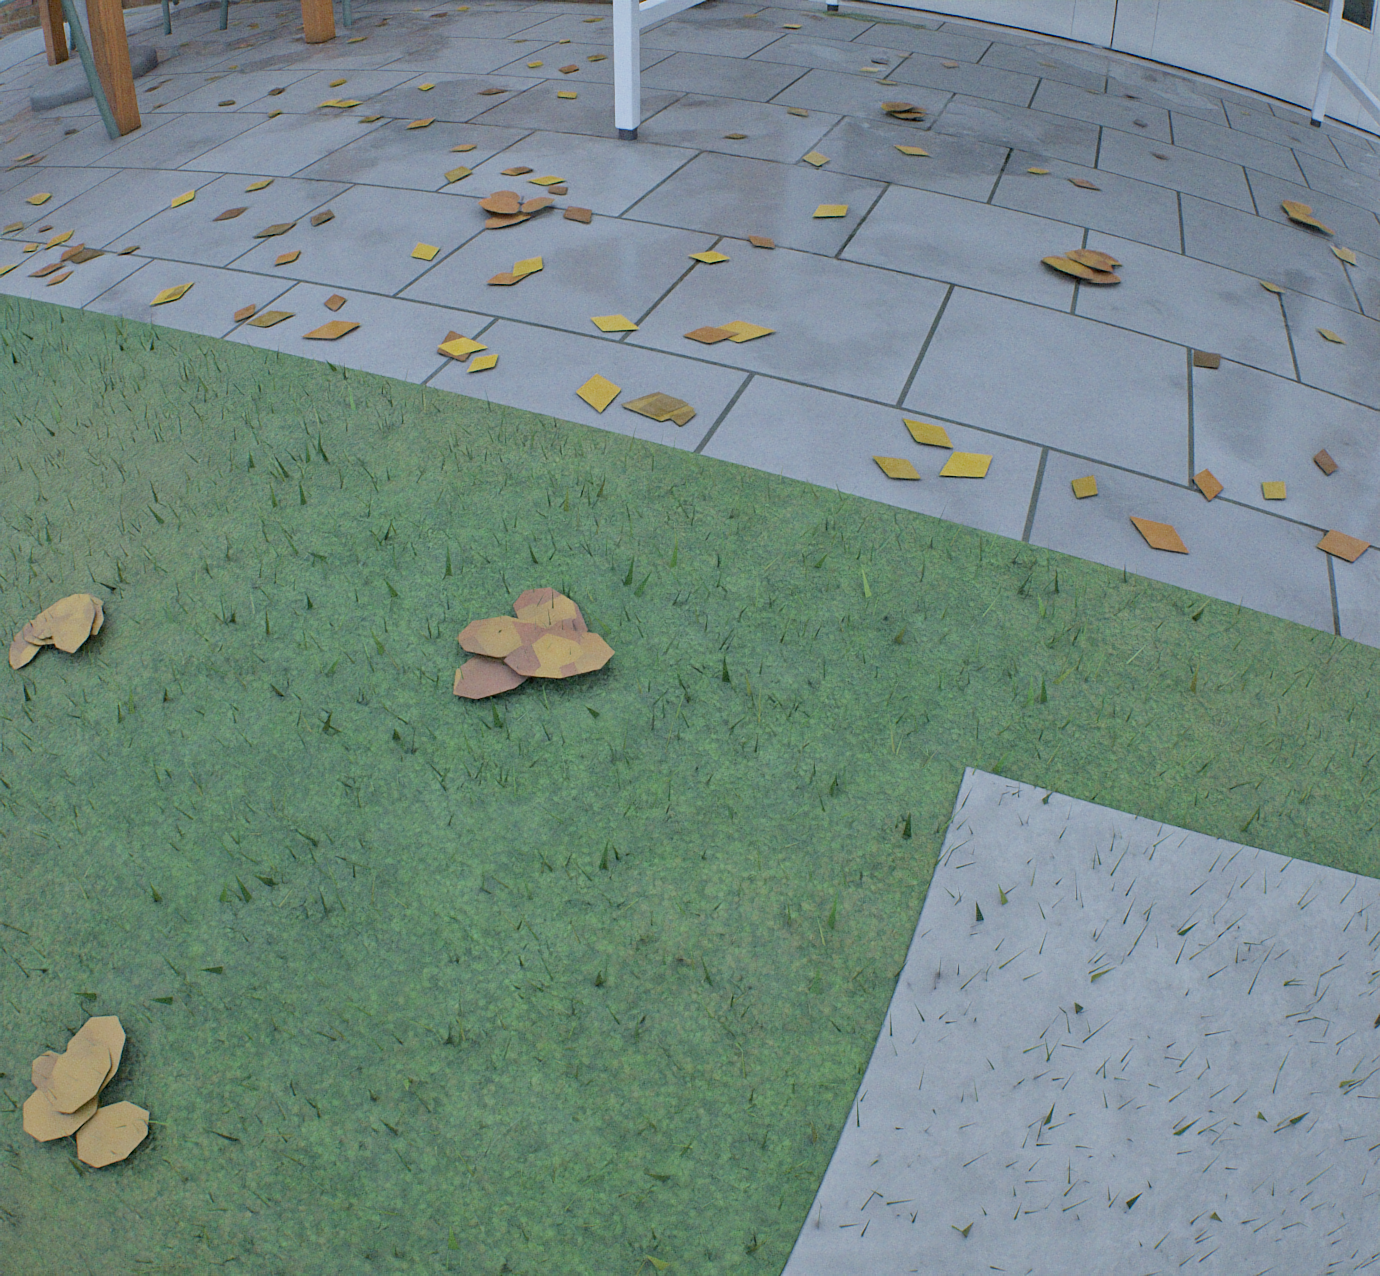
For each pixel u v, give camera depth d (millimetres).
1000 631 754
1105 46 2287
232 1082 481
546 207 1341
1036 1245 414
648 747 674
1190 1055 489
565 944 564
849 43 2120
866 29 2251
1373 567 809
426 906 579
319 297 1156
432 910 577
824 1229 432
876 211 1344
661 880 598
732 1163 464
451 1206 440
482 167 1469
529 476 891
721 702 703
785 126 1619
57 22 2546
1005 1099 482
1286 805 622
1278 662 724
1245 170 1650
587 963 555
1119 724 684
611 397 979
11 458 924
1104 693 706
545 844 616
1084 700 701
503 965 552
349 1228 424
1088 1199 431
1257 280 1261
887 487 883
